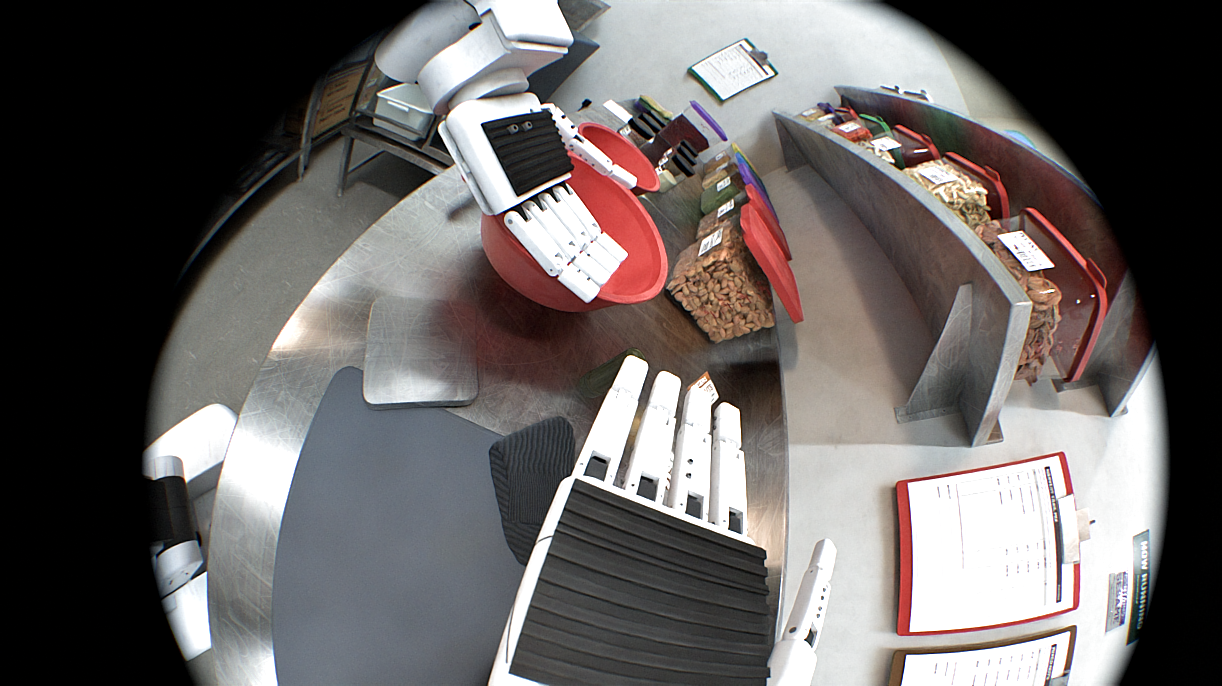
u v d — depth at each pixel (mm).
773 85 513
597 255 192
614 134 331
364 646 129
